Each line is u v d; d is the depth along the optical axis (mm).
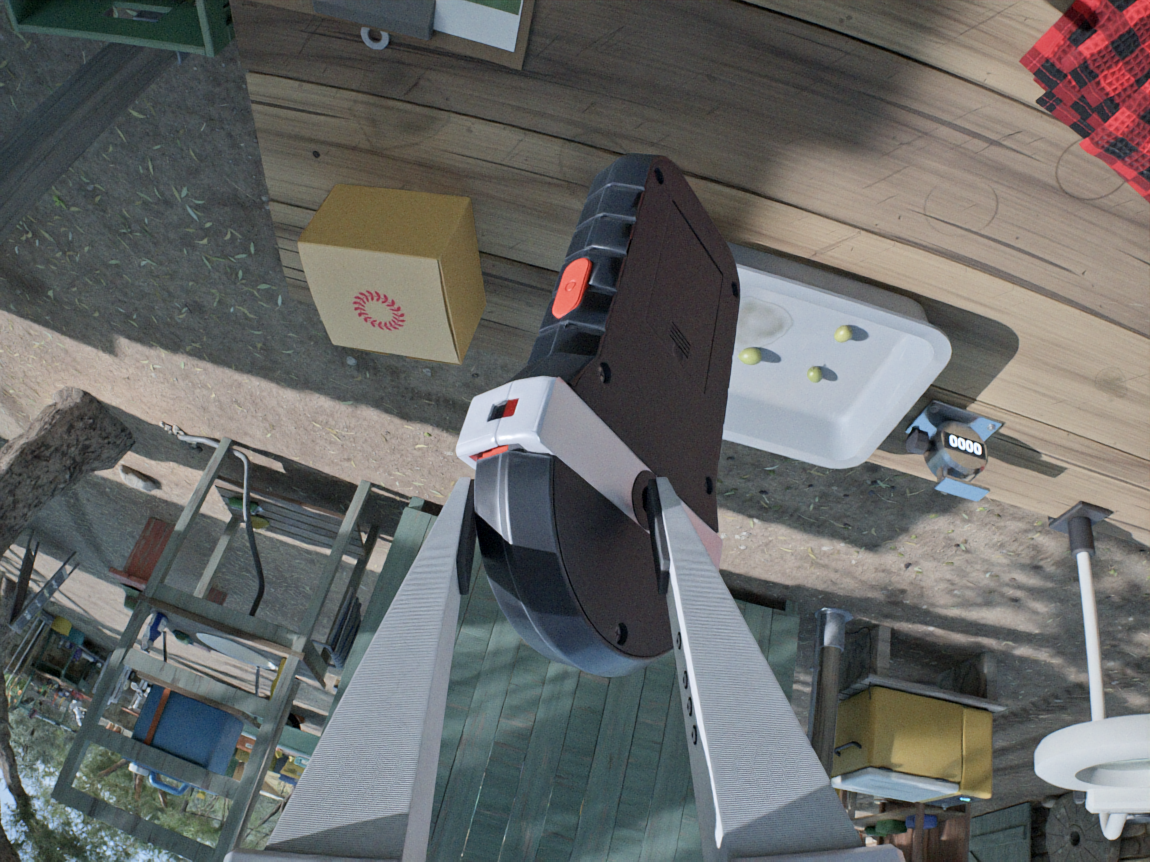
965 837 3890
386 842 100
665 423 211
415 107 539
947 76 421
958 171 471
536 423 166
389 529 3471
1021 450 690
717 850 105
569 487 171
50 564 6715
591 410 182
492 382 2305
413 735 118
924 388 586
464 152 564
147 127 1714
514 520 166
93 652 11757
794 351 655
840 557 2704
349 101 544
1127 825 4553
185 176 1839
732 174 525
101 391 3053
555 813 2507
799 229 551
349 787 108
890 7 395
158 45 830
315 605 2777
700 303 240
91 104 1138
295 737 9189
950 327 589
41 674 10423
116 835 15735
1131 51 352
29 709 9636
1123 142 395
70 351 2818
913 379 584
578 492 174
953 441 652
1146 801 431
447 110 540
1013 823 5560
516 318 714
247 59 525
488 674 2744
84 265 2284
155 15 1273
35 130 1061
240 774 14922
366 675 129
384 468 2964
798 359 662
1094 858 4530
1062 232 483
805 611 3164
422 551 162
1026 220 485
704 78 467
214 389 2769
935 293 565
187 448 3311
